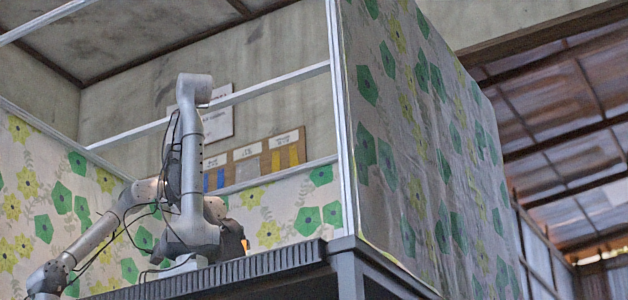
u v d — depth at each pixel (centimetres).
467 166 232.5
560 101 1022.8
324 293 174.3
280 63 366.5
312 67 257.8
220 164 358.7
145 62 407.0
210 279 163.0
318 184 304.3
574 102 1028.4
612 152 1149.4
